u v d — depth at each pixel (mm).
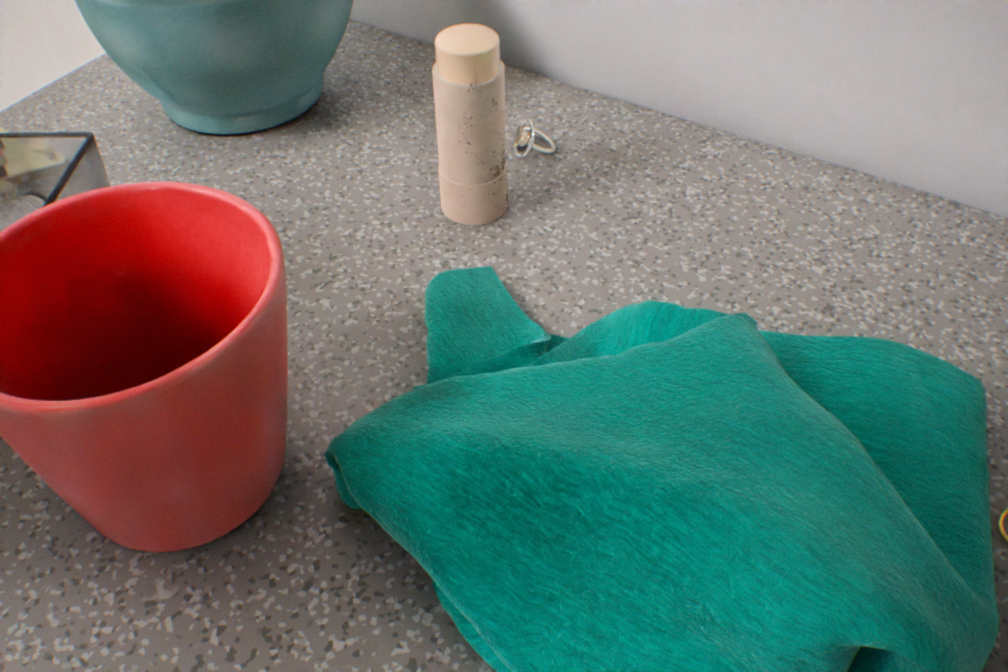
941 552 278
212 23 456
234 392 289
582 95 562
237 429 302
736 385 324
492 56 418
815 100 503
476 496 297
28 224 319
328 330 418
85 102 566
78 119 552
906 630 242
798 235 461
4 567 332
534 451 299
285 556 334
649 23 531
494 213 471
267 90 504
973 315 418
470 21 600
